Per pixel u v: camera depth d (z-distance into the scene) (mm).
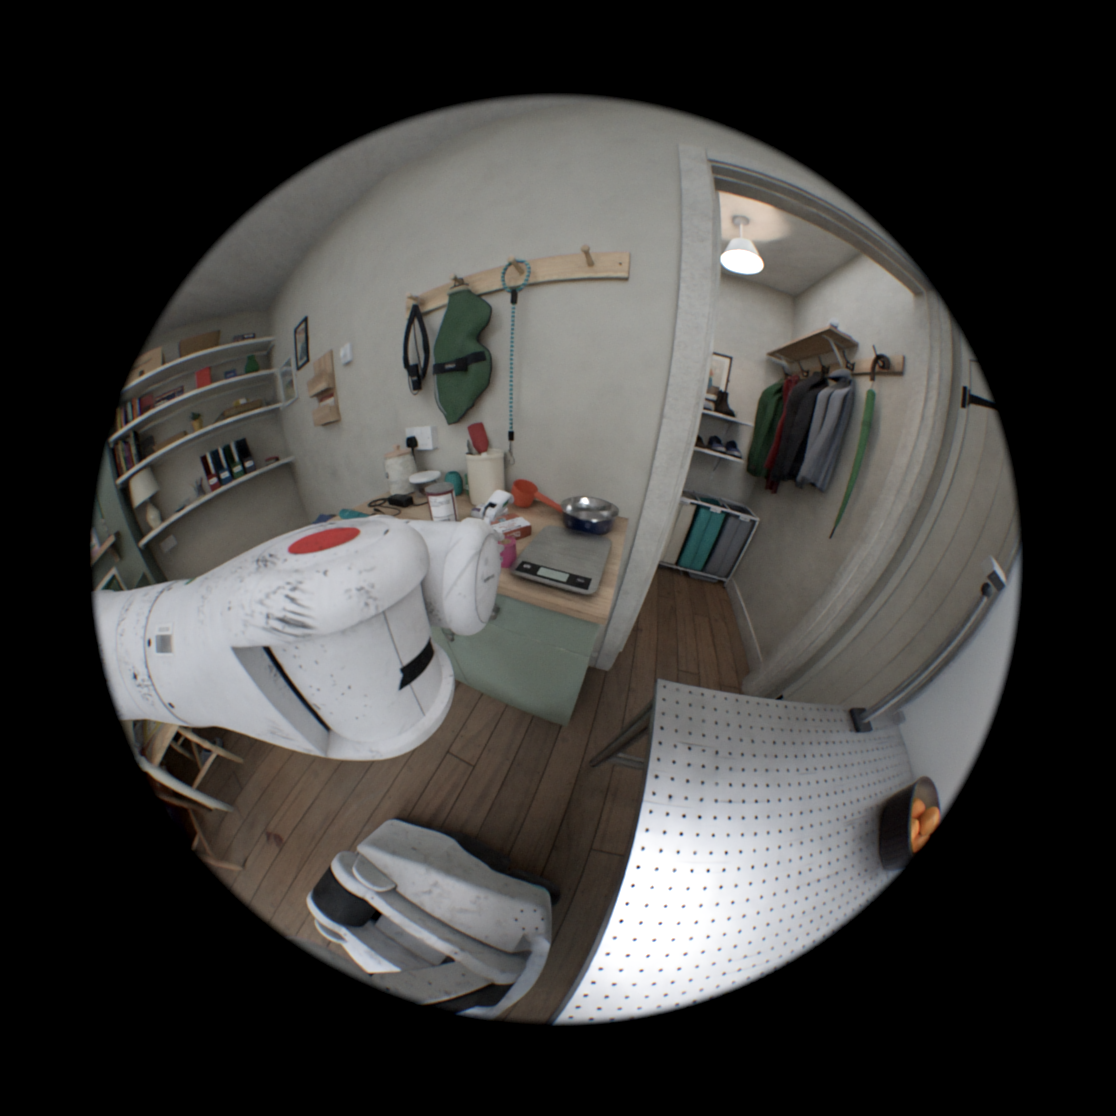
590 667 1175
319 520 1228
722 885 93
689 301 323
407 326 500
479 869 311
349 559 56
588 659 506
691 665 1176
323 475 1193
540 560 461
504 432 682
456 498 766
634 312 391
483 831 531
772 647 989
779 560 1114
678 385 450
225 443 722
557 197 212
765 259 453
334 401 803
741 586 1525
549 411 605
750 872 94
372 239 297
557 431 631
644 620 1460
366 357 641
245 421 820
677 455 544
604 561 471
